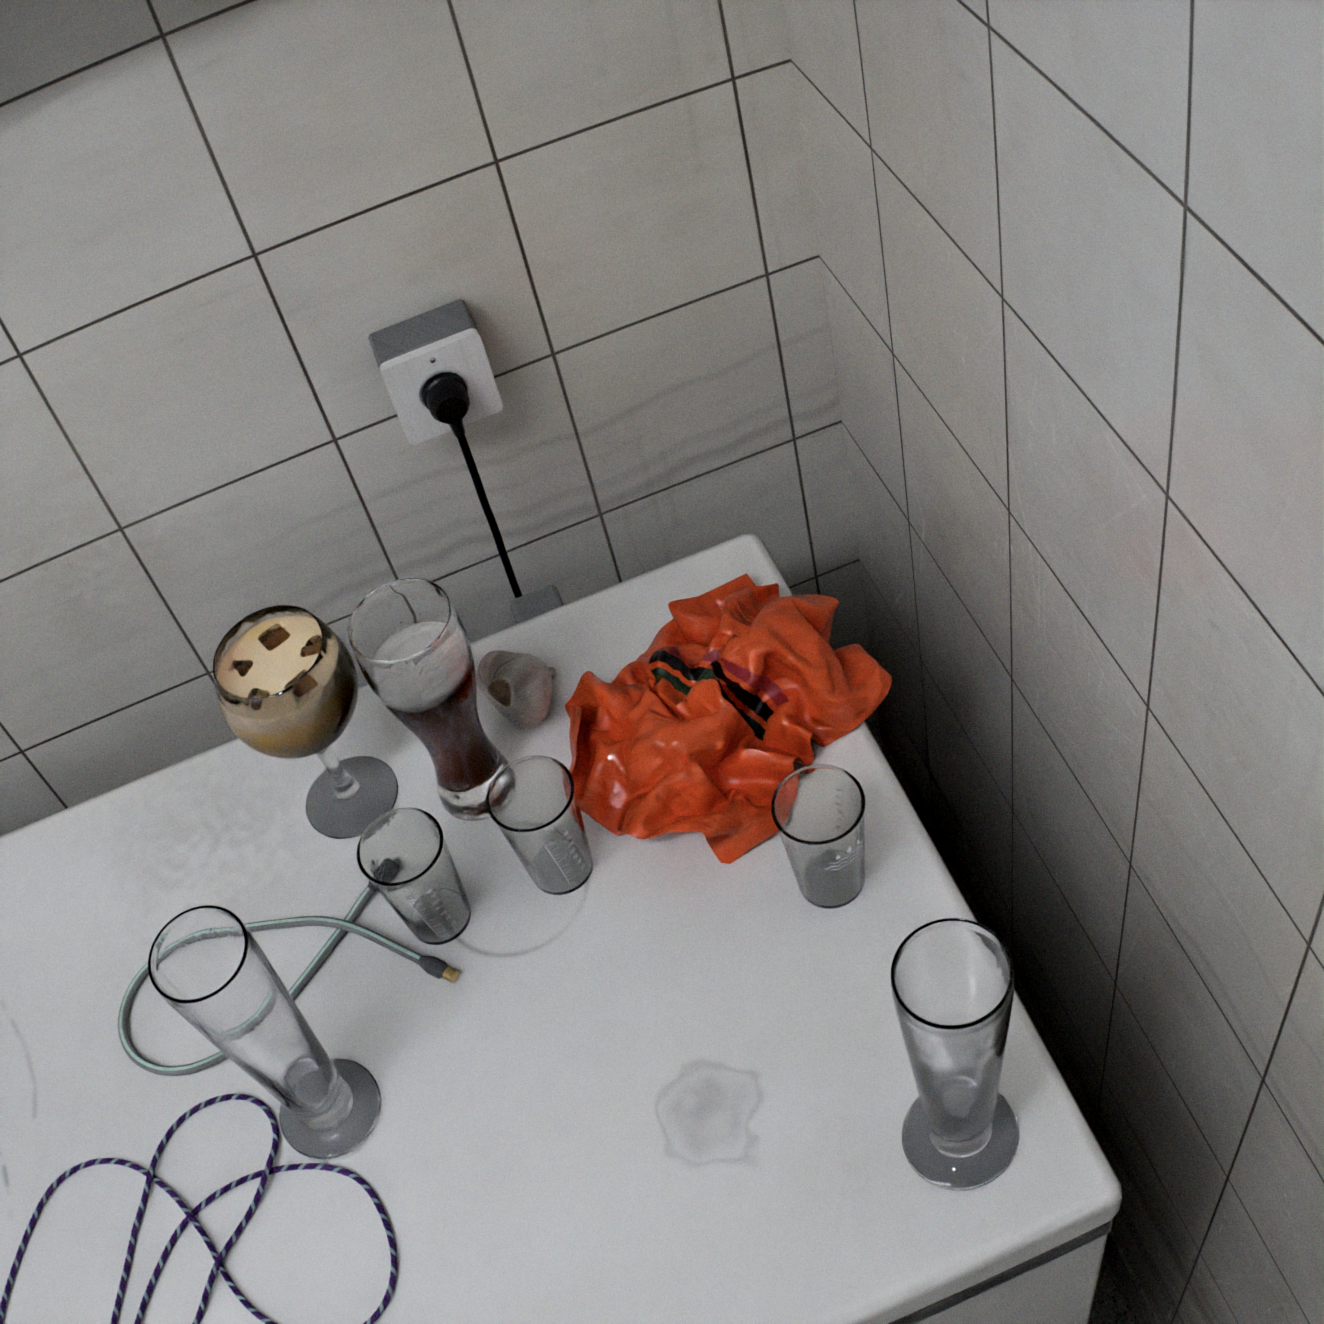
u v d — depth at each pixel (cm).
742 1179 104.4
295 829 128.4
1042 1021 167.2
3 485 124.9
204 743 154.6
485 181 121.6
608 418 143.6
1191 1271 143.3
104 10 100.3
